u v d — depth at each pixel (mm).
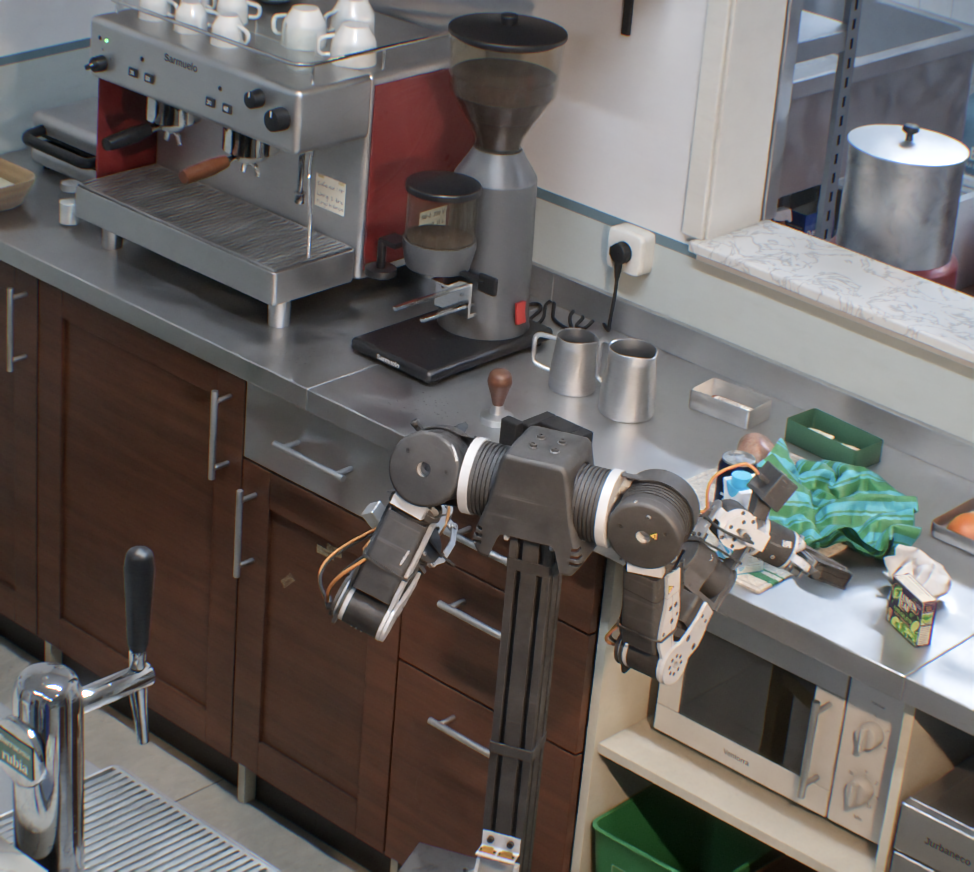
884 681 3497
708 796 3894
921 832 3573
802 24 4641
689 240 4355
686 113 4284
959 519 3854
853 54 4679
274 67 4296
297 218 4522
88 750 4818
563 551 3292
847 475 3912
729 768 3972
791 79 4351
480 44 4114
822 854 3770
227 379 4364
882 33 6889
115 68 4497
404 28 4572
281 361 4271
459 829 4258
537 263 4610
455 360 4257
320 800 4501
